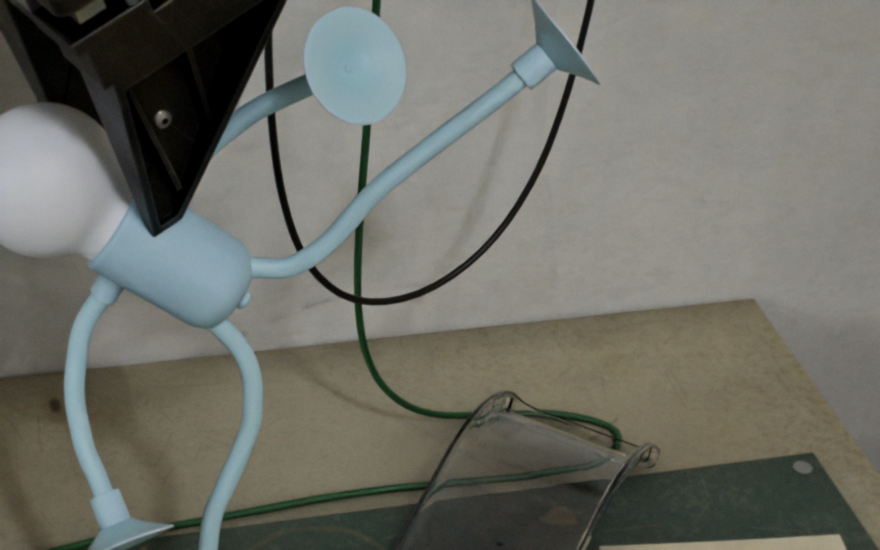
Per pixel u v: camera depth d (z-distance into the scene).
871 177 1.006
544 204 0.958
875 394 1.092
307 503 0.865
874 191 1.012
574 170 0.952
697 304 1.020
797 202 1.001
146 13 0.586
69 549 0.815
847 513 0.887
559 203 0.960
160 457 0.885
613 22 0.912
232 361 0.946
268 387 0.932
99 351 0.933
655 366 0.969
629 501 0.881
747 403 0.951
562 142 0.941
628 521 0.871
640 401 0.946
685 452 0.917
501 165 0.939
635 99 0.939
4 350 0.918
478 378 0.950
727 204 0.990
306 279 0.944
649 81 0.936
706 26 0.928
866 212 1.018
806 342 1.056
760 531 0.872
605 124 0.942
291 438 0.903
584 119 0.938
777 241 1.012
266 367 0.944
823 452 0.925
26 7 0.593
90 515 0.850
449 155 0.927
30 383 0.920
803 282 1.032
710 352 0.982
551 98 0.926
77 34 0.579
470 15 0.889
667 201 0.978
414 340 0.971
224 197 0.906
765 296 1.030
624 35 0.918
